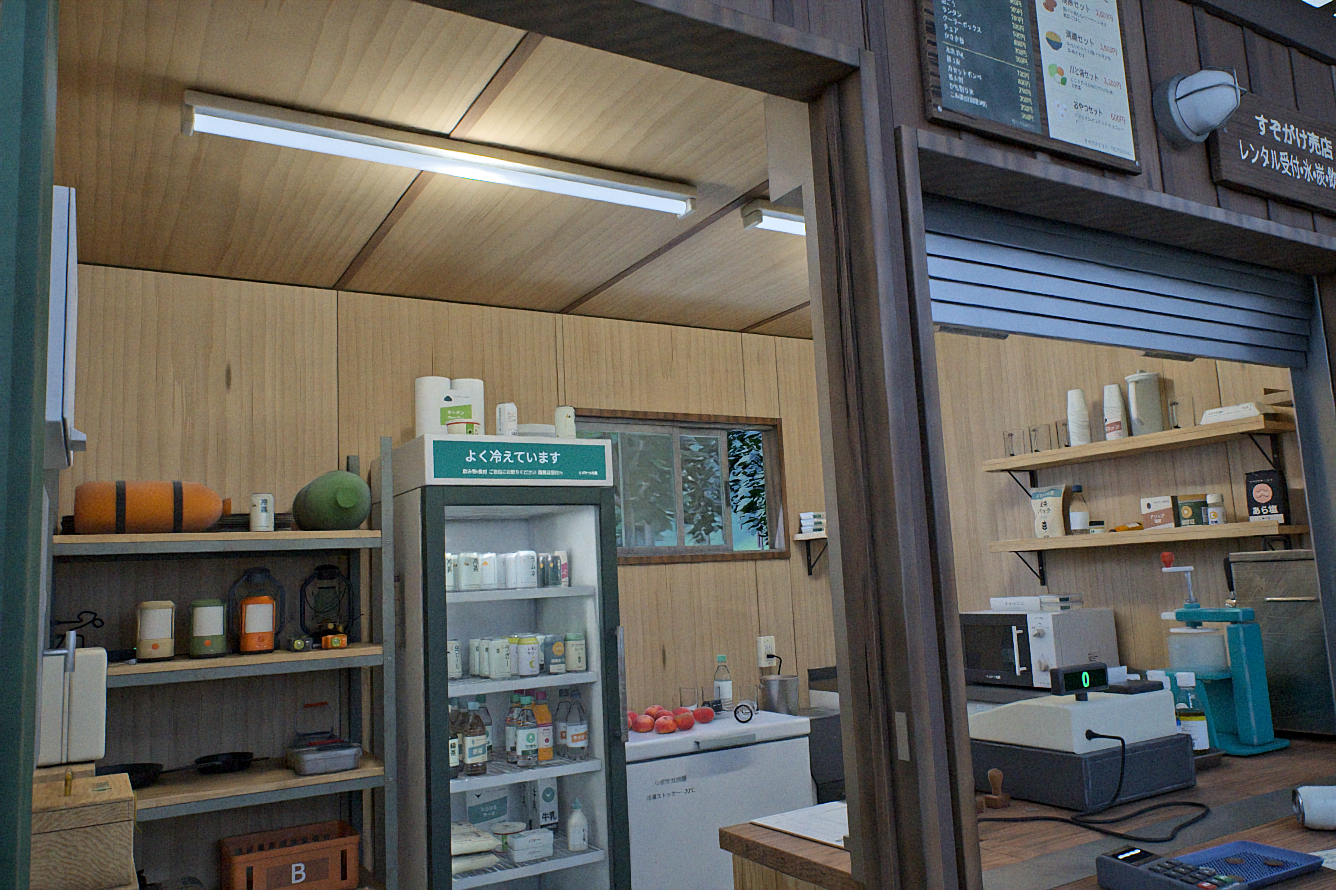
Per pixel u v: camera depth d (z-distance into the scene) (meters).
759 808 3.267
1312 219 2.012
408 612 2.876
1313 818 1.535
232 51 1.897
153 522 2.628
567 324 3.817
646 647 3.795
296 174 2.458
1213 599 3.295
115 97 2.045
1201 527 3.128
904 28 1.461
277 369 3.245
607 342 3.897
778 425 4.256
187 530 2.692
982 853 1.526
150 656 2.628
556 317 3.797
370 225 2.820
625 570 3.795
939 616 1.319
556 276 3.367
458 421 2.988
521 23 1.231
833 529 1.481
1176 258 1.966
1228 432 3.061
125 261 3.011
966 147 1.470
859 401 1.355
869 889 1.323
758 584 4.102
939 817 1.272
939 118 1.440
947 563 1.329
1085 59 1.644
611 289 3.547
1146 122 1.753
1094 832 1.612
